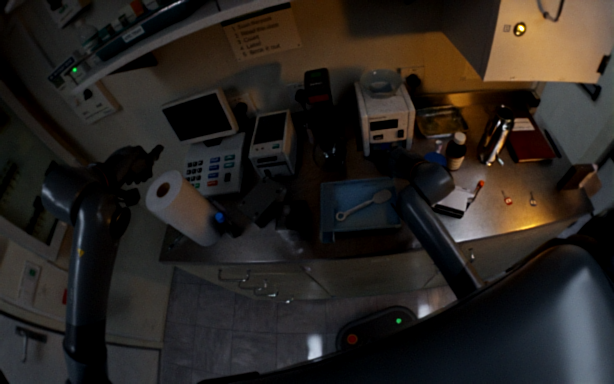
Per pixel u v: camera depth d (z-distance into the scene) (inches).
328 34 25.97
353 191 27.80
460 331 3.98
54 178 8.19
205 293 61.16
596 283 3.30
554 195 22.78
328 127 34.33
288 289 41.53
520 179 25.03
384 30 25.43
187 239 29.16
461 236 23.22
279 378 4.47
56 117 30.50
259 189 28.57
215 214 27.39
